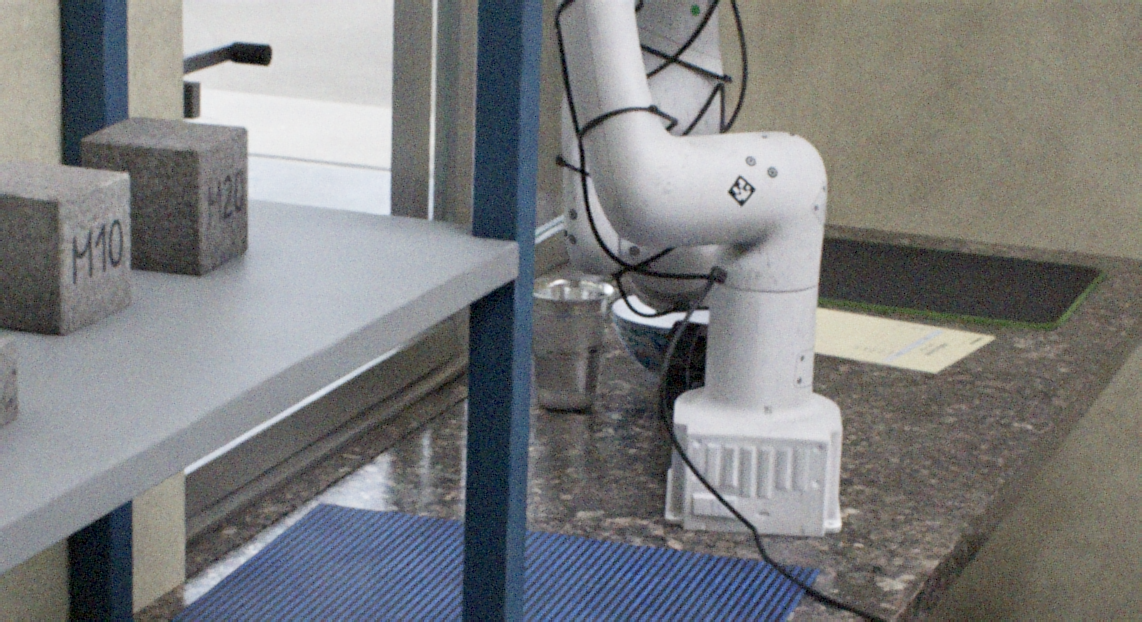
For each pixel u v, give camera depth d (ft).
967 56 11.276
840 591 6.782
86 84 5.906
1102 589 11.631
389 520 7.148
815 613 6.638
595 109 6.986
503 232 5.653
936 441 7.940
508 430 5.759
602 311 8.049
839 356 8.729
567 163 7.548
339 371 4.945
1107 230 11.251
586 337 8.031
